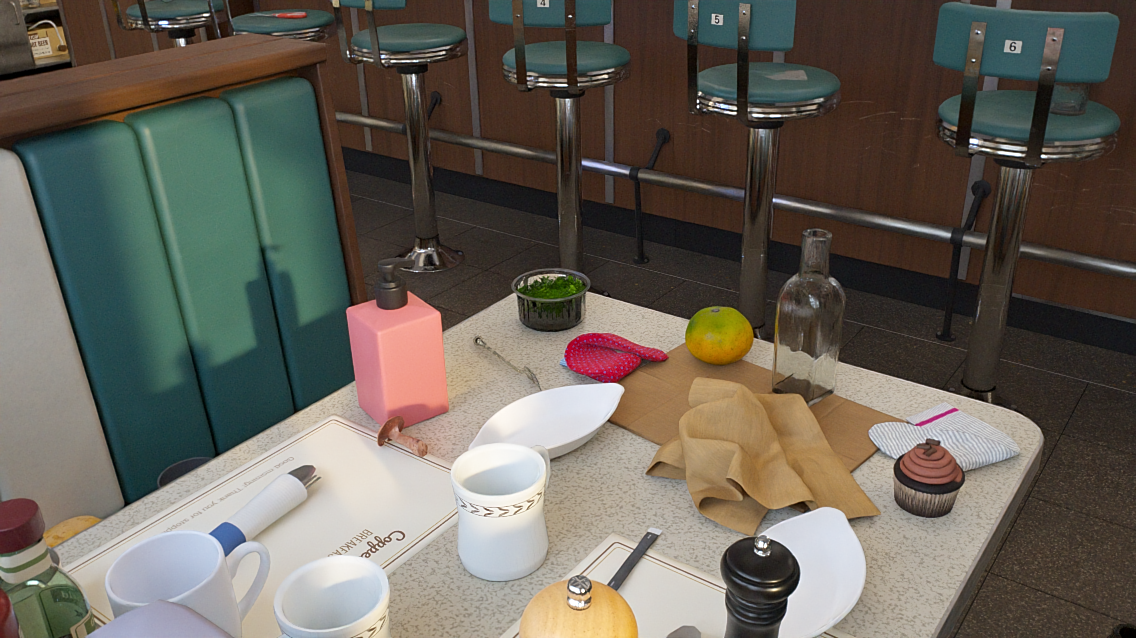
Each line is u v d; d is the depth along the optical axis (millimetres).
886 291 3128
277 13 3545
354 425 1110
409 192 4167
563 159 2934
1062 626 1843
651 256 3482
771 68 2558
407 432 1095
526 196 3883
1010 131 2032
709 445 962
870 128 2935
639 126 3415
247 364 1570
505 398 1156
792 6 2196
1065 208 2695
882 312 3041
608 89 3426
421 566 894
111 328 1374
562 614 492
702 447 964
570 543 918
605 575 877
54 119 1248
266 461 1050
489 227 3775
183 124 1405
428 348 1082
